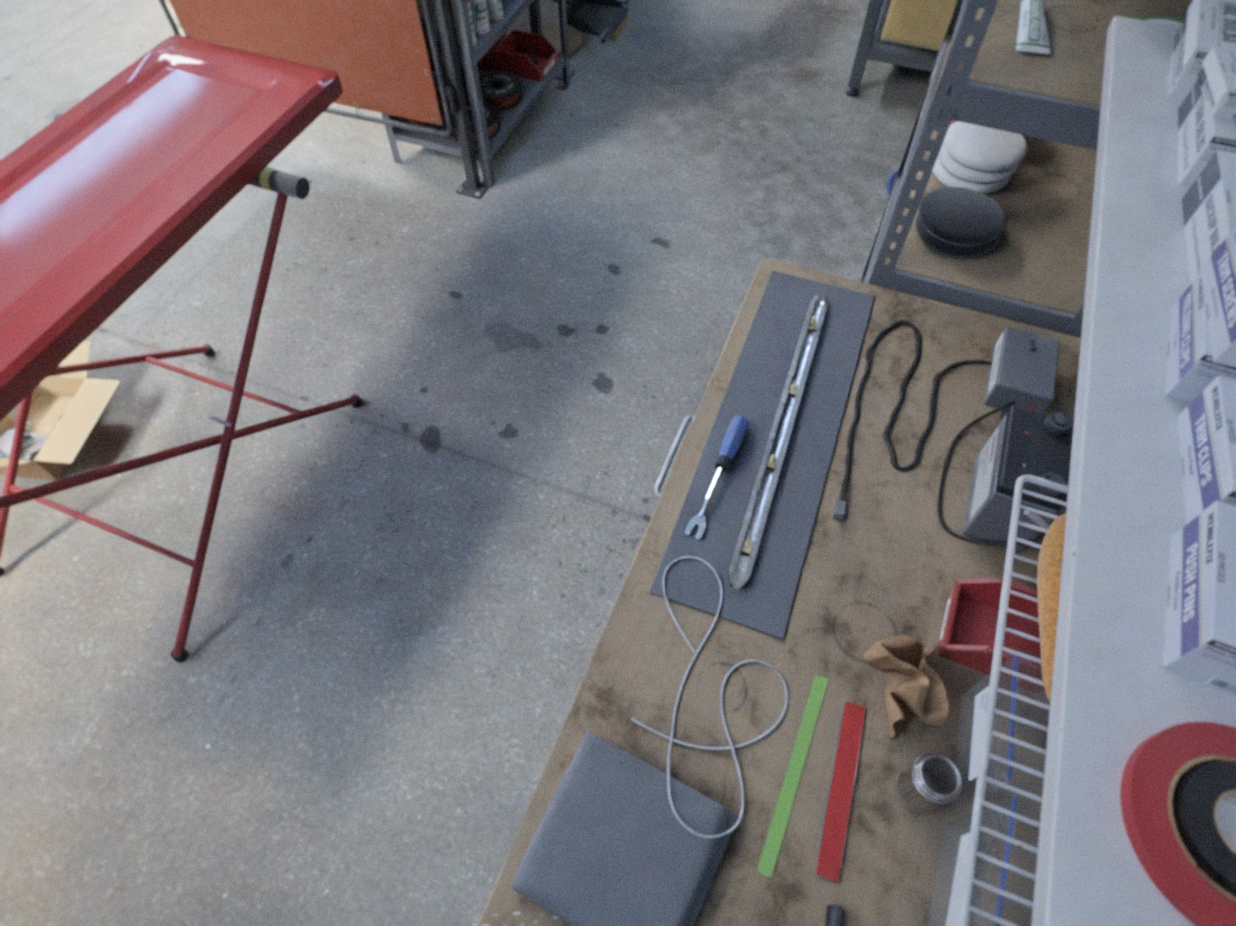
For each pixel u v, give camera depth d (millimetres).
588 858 918
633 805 952
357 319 2687
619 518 2227
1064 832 447
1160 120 835
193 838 1771
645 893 899
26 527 2238
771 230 2916
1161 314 675
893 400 1327
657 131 3280
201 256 2880
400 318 2686
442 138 3041
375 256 2867
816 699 1042
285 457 2364
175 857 1750
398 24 2569
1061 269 1473
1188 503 562
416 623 2056
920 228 1510
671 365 2548
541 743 1878
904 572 1146
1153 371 639
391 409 2462
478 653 2007
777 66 3550
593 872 911
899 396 1331
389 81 2766
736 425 1261
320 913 1684
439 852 1748
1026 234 1530
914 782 915
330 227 2962
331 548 2186
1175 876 423
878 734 1016
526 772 1841
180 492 2298
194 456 2371
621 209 2997
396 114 2875
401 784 1830
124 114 1882
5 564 2172
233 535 2214
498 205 3022
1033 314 1429
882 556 1161
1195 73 830
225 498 2284
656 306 2701
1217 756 458
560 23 3270
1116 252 719
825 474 1240
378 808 1801
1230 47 812
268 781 1838
